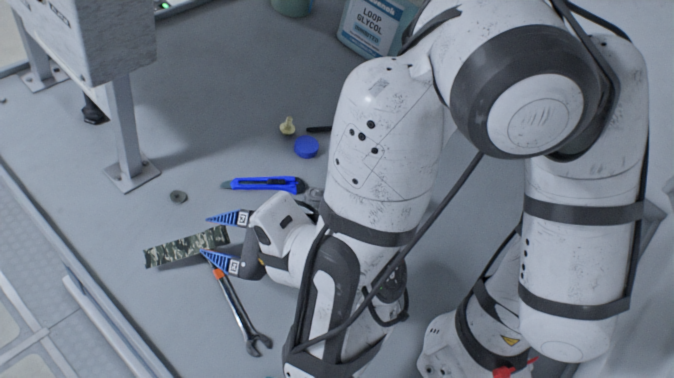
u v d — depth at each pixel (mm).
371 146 434
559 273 533
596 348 531
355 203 477
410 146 432
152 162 982
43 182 906
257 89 1163
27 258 1686
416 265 971
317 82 1221
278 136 1091
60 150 953
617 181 464
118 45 679
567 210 490
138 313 805
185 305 829
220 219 794
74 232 862
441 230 1034
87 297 1584
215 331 814
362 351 608
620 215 487
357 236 486
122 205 913
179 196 950
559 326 531
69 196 901
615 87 393
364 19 1239
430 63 435
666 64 1011
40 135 964
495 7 374
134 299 817
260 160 1042
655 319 688
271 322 843
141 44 709
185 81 1130
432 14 440
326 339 541
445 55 394
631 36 1030
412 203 476
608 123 416
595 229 501
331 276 499
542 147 368
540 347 558
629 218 497
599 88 359
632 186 480
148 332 791
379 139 428
